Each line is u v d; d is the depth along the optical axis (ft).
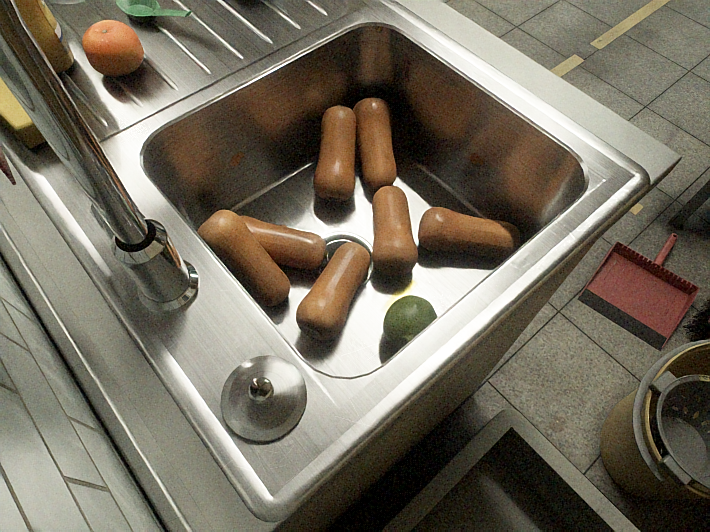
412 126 2.329
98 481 0.835
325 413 1.269
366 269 2.012
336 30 2.049
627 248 4.673
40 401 0.841
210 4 2.162
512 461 3.565
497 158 2.024
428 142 2.302
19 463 0.625
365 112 2.257
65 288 1.448
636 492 3.655
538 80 1.925
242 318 1.398
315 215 2.273
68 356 1.141
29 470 0.636
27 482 0.610
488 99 1.896
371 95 2.364
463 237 2.050
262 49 2.015
